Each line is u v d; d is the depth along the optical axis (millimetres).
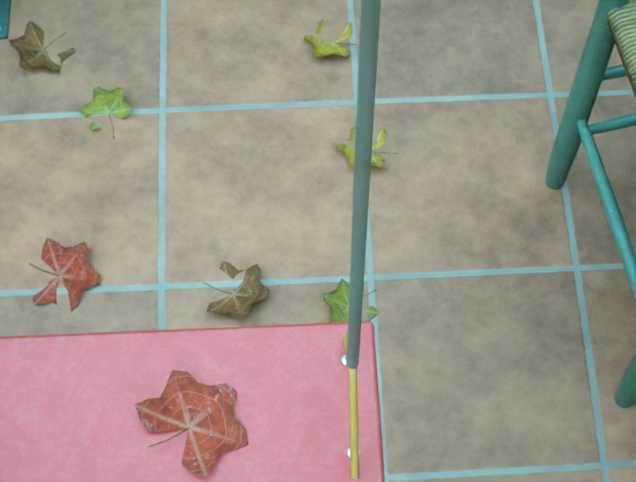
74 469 1381
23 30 2220
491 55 2202
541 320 1991
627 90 2174
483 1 2252
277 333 1451
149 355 1439
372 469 1384
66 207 2070
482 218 2067
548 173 2068
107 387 1422
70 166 2103
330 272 2024
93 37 2214
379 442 1398
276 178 2095
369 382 1427
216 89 2168
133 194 2081
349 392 1331
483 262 2033
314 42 2204
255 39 2213
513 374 1952
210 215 2066
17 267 2024
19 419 1405
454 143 2126
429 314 1994
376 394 1422
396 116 2148
